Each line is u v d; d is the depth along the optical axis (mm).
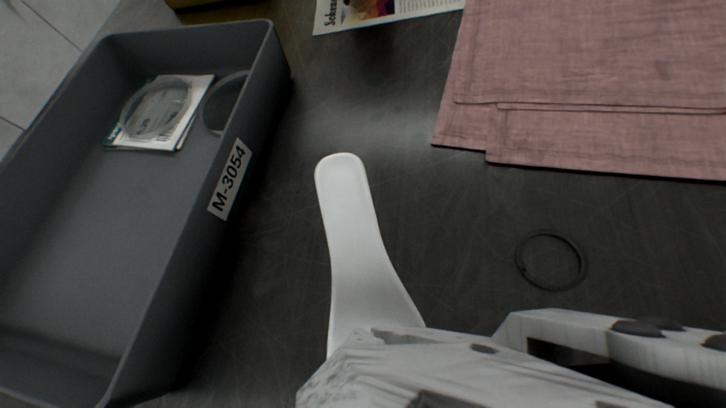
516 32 214
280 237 187
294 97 240
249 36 230
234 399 152
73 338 182
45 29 1230
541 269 149
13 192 208
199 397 156
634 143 164
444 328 147
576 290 142
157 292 138
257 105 202
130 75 277
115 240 209
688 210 147
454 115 198
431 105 208
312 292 168
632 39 191
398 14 256
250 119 196
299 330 161
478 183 176
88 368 169
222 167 174
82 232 219
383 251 133
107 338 178
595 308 137
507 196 169
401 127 205
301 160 210
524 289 147
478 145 184
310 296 167
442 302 152
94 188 236
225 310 174
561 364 62
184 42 246
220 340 167
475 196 173
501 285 150
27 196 215
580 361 130
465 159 184
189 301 159
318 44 262
